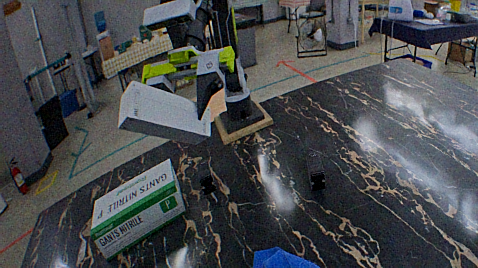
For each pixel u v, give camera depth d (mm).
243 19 3582
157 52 2626
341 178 654
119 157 1964
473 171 691
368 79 1177
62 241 390
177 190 507
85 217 467
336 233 525
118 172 622
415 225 546
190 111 352
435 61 4209
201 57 359
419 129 850
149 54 2554
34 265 308
